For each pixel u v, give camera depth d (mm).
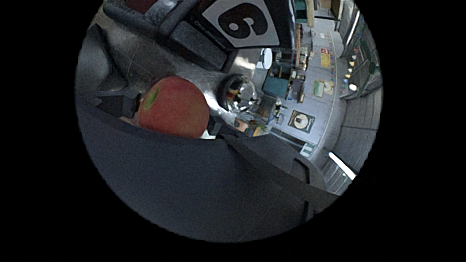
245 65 181
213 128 76
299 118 1857
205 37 59
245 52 169
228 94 134
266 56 945
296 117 1927
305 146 1455
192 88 61
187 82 62
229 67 87
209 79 128
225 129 76
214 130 76
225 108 155
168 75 84
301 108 1899
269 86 2353
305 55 1690
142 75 62
